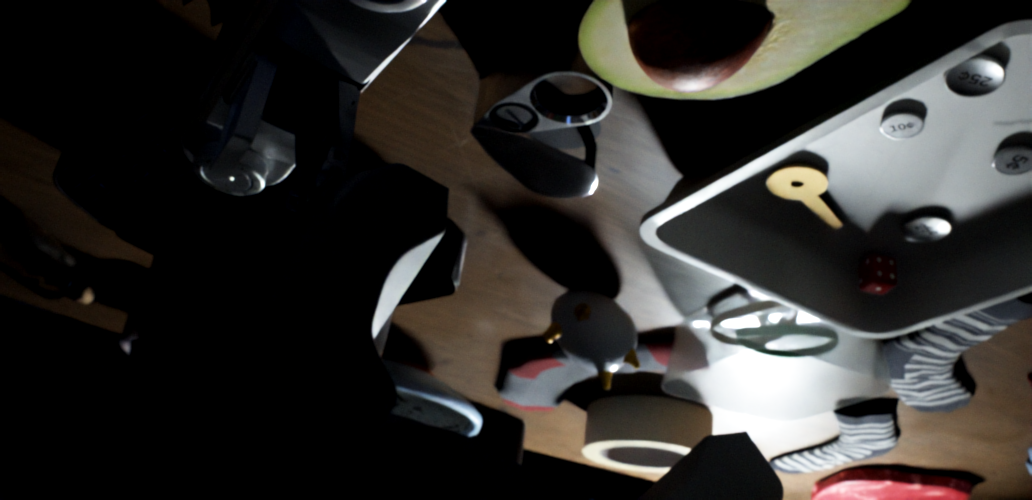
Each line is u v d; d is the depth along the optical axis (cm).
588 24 25.6
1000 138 31.7
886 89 26.7
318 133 22.3
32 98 39.3
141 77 36.8
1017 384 56.9
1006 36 23.2
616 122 35.7
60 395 267.4
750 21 23.8
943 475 81.4
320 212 14.4
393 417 13.6
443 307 57.3
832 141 34.0
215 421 10.1
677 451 68.9
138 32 33.7
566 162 33.9
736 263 40.7
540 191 36.0
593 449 71.7
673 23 24.0
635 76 27.6
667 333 56.2
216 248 39.0
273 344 11.5
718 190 34.0
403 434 11.7
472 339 62.2
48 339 270.7
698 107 33.9
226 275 38.5
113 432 273.0
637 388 67.6
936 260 41.5
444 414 73.9
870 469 81.9
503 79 31.5
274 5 18.3
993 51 27.3
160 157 38.2
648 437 67.4
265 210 39.9
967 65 27.9
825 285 43.5
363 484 10.7
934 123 31.7
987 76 28.2
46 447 259.9
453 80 34.5
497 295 54.2
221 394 10.5
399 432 11.7
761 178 37.4
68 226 53.6
